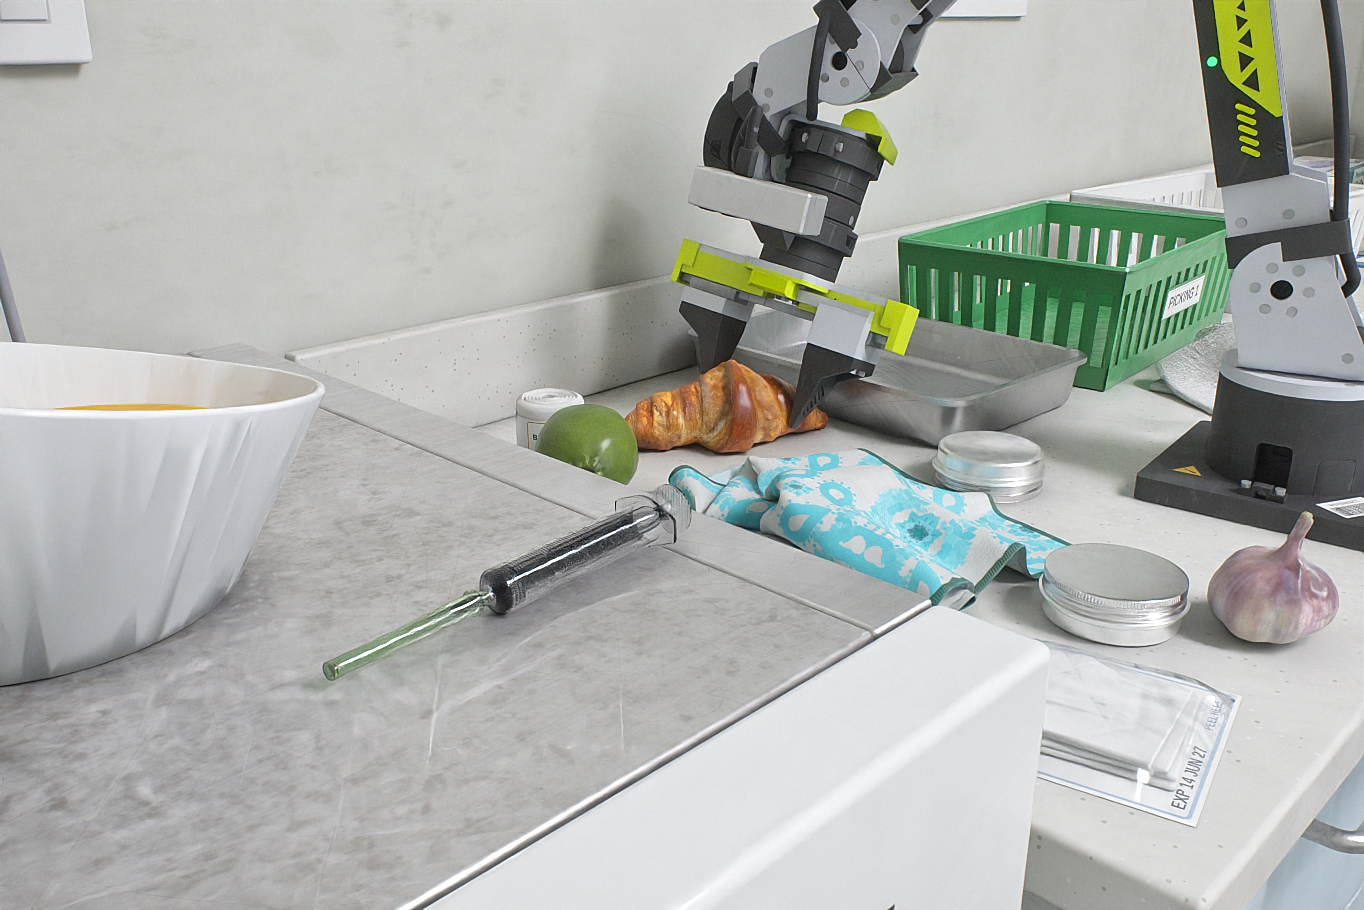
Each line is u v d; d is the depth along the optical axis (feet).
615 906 0.894
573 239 3.087
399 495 1.639
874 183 3.962
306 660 1.225
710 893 0.916
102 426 0.989
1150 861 1.452
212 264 2.422
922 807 1.133
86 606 1.137
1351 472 2.401
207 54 2.316
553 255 3.052
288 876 0.923
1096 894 1.476
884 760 1.074
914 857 1.146
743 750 1.082
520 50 2.831
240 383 1.497
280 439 1.199
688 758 1.070
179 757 1.067
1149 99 5.260
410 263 2.754
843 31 2.578
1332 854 2.364
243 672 1.203
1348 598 2.107
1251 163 2.318
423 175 2.723
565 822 0.997
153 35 2.238
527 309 2.948
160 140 2.292
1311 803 1.649
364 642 1.260
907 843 1.128
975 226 3.805
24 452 0.970
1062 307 3.224
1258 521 2.387
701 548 1.485
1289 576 1.900
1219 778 1.610
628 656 1.237
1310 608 1.884
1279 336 2.381
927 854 1.165
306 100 2.481
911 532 2.191
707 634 1.281
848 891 1.066
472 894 0.905
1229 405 2.476
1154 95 5.285
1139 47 5.074
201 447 1.084
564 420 2.395
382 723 1.119
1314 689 1.824
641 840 0.964
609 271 3.204
